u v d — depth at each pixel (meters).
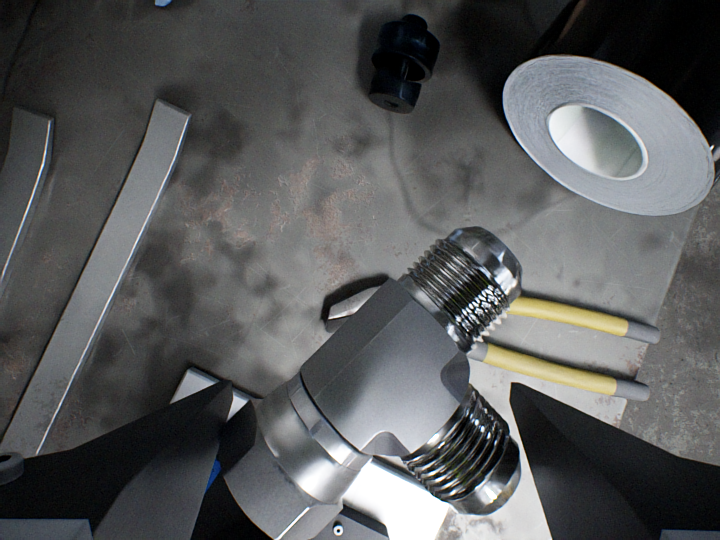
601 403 0.336
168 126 0.300
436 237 0.328
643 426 1.281
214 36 0.318
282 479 0.100
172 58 0.316
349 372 0.104
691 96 0.205
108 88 0.312
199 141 0.316
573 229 0.336
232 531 0.280
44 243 0.307
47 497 0.067
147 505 0.076
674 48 0.207
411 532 0.311
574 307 0.323
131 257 0.306
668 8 0.212
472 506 0.105
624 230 0.340
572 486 0.084
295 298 0.319
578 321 0.321
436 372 0.103
